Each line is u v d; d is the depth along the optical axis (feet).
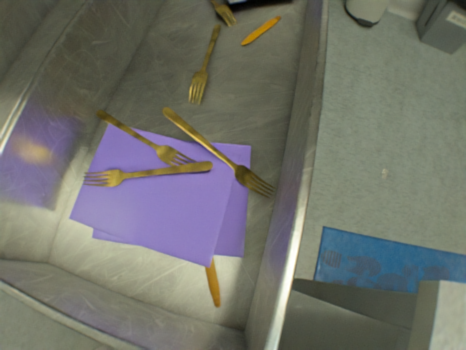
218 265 1.237
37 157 1.052
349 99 4.167
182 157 1.355
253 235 1.285
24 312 1.371
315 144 0.837
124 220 1.240
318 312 2.451
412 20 4.962
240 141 1.453
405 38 4.734
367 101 4.160
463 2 3.365
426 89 4.285
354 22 4.828
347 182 3.689
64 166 1.262
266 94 1.556
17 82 0.945
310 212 3.551
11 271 0.808
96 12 1.172
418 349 0.478
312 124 0.860
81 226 1.296
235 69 1.620
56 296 0.779
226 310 1.165
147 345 0.660
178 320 1.039
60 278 1.032
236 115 1.508
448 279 3.146
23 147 0.955
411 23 4.922
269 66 1.629
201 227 1.231
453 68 4.510
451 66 4.526
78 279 1.152
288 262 0.716
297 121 1.159
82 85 1.251
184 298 1.184
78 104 1.261
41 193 1.121
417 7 4.751
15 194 0.953
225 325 1.141
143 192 1.290
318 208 3.568
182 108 1.526
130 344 0.639
